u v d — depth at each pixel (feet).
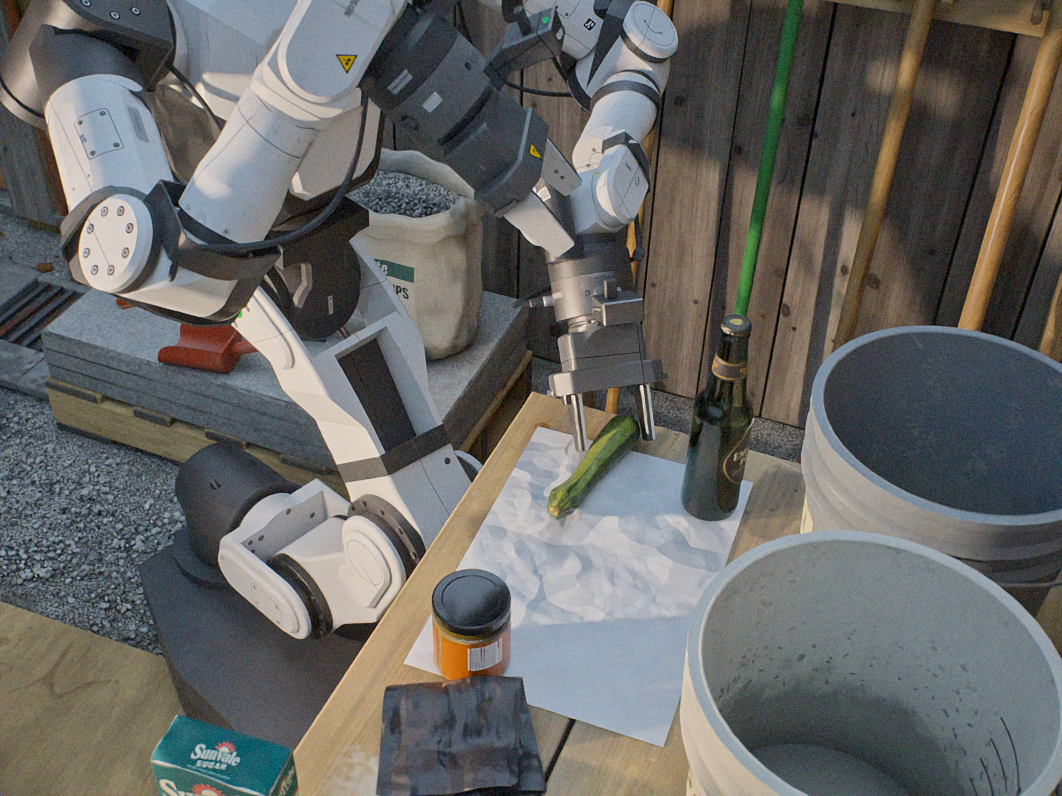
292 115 3.095
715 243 7.667
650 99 4.611
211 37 3.793
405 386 5.036
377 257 7.233
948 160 6.768
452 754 3.378
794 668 3.234
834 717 3.341
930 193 6.921
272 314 4.706
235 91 3.902
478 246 7.390
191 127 4.191
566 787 3.326
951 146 6.715
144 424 7.944
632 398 8.742
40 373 8.661
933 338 3.642
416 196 7.539
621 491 4.212
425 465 4.966
